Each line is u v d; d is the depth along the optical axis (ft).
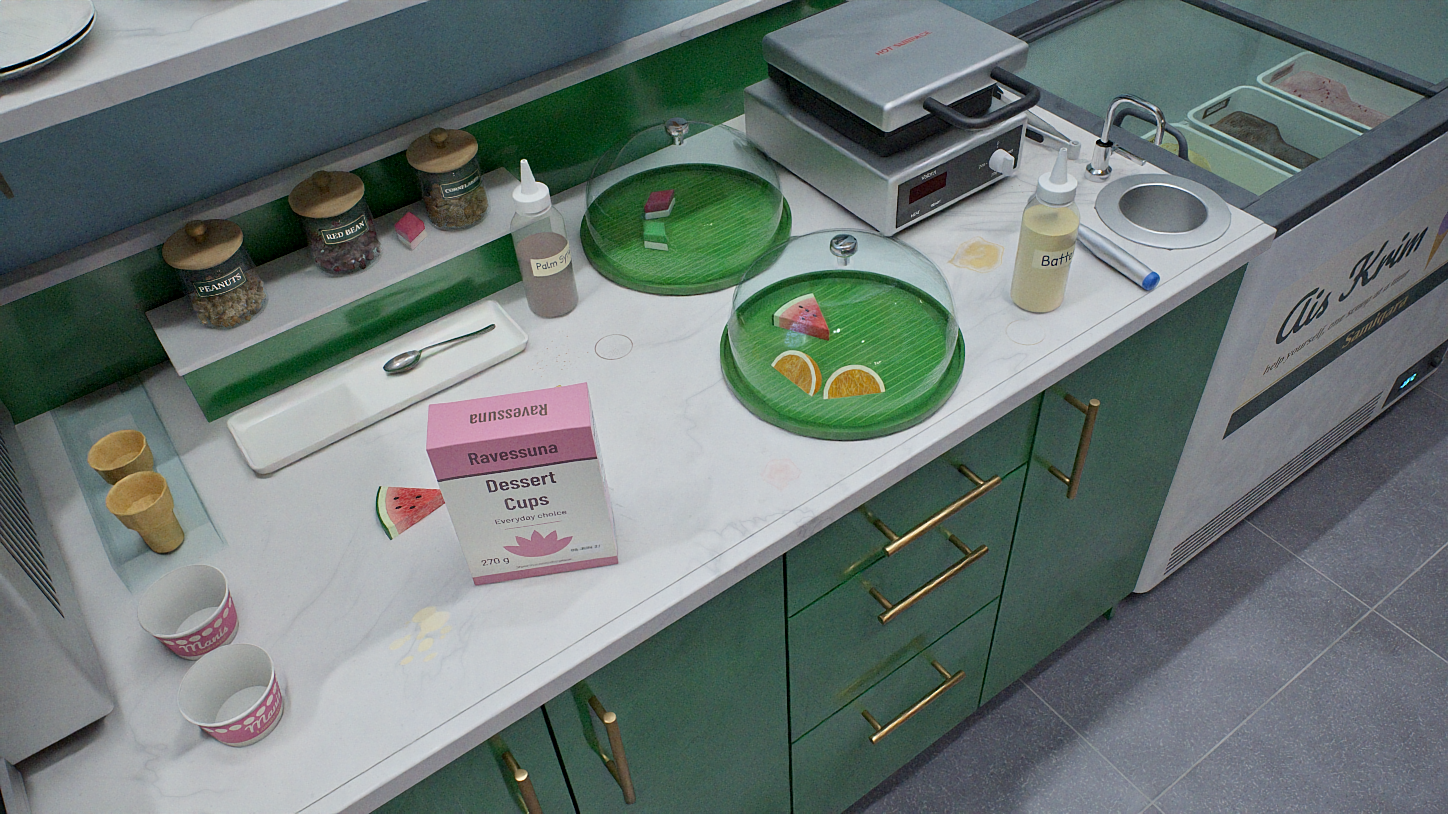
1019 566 5.041
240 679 3.178
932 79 4.247
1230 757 5.920
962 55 4.368
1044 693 6.252
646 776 4.014
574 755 3.627
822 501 3.594
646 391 4.010
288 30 3.230
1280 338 5.401
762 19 5.092
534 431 3.012
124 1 3.365
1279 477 6.786
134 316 4.109
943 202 4.580
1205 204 4.595
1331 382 6.321
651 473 3.724
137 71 3.052
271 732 3.109
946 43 4.445
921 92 4.198
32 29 3.174
